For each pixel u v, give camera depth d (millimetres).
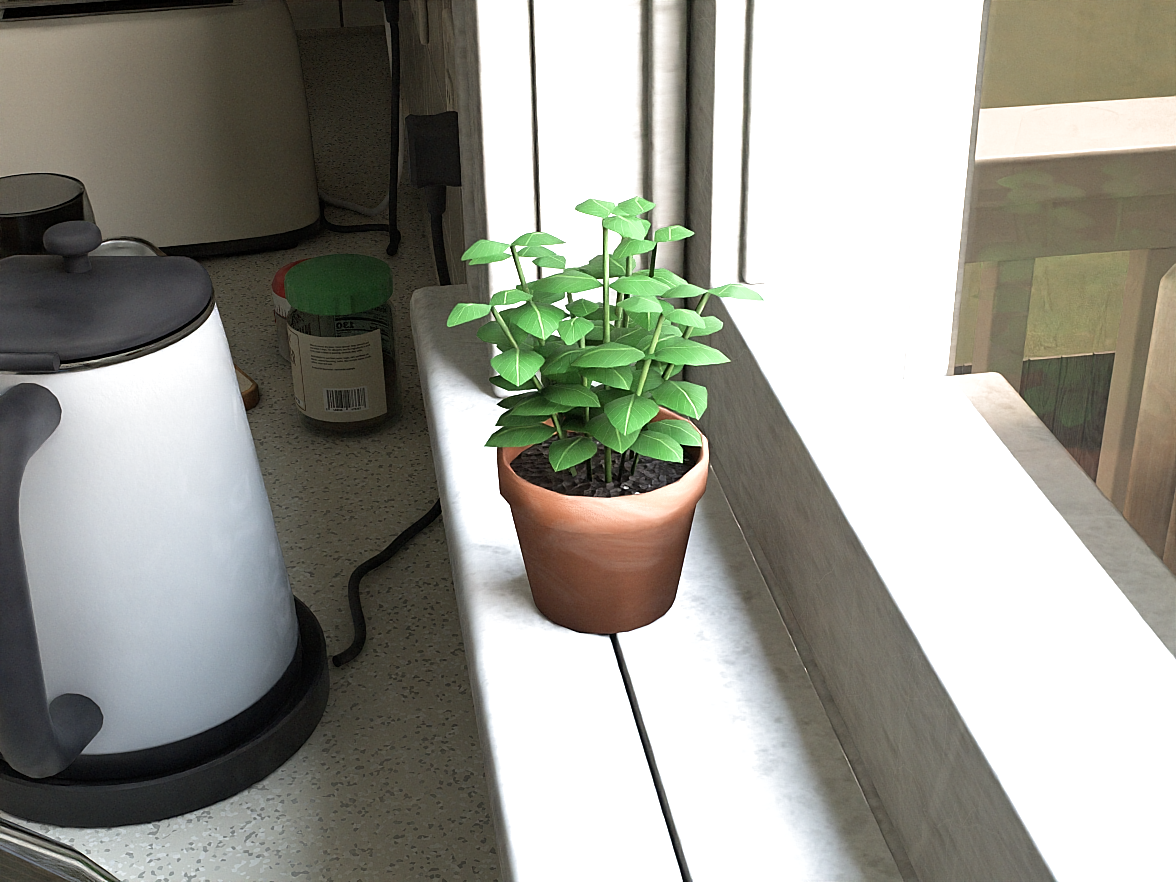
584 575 551
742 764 507
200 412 706
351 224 1383
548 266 569
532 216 684
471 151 750
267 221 1313
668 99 652
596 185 677
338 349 1021
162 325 683
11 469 624
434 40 1142
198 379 703
